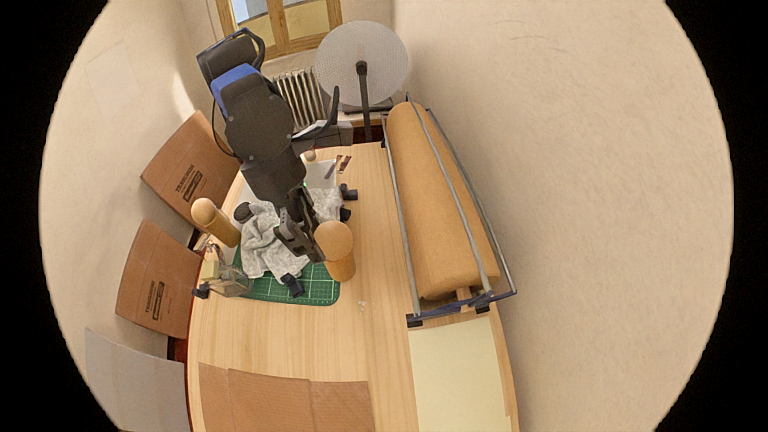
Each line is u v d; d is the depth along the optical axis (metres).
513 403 0.227
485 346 0.310
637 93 0.070
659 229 0.072
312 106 1.761
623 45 0.059
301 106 1.770
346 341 0.334
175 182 1.014
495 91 0.327
